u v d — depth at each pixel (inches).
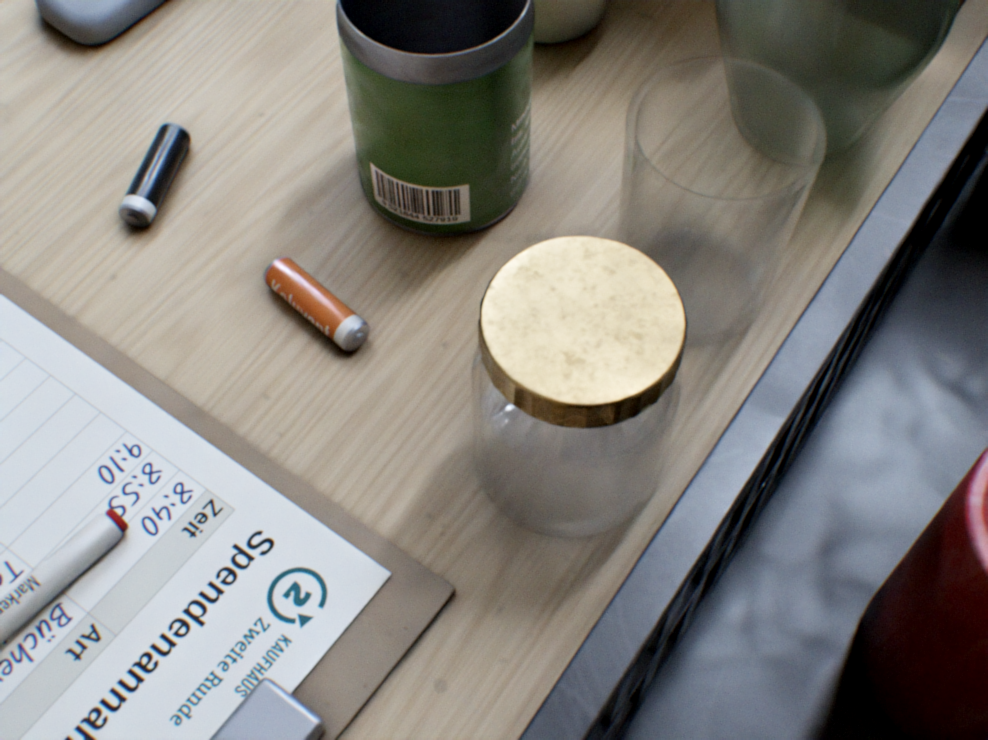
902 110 22.46
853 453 18.21
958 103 13.60
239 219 21.02
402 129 18.58
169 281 20.34
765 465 13.43
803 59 23.09
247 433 18.90
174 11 23.58
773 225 21.07
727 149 21.93
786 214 21.19
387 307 20.12
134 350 19.65
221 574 17.53
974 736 15.04
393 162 19.38
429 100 17.92
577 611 17.48
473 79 17.71
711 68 22.95
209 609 17.26
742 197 21.38
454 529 18.11
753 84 22.75
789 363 11.84
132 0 22.92
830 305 12.19
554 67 22.92
